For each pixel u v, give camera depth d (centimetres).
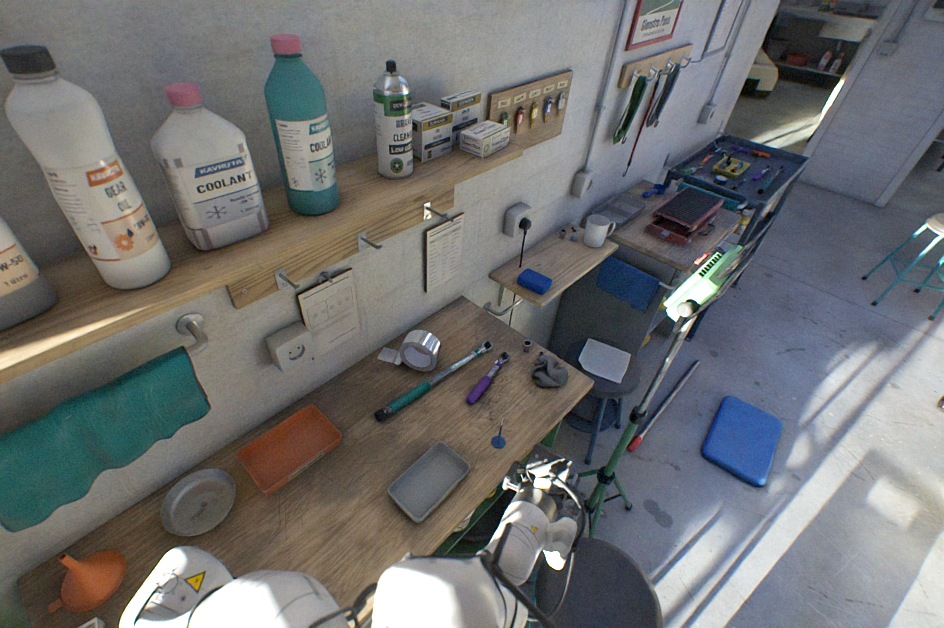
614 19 133.7
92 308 56.3
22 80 43.9
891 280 316.7
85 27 54.1
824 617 161.5
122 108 60.5
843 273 320.8
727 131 524.8
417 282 127.7
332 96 81.3
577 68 132.4
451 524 93.7
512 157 97.8
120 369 78.0
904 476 204.1
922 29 336.8
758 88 617.5
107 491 88.2
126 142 62.6
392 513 94.9
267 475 99.8
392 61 74.7
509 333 136.3
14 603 85.6
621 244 180.4
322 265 96.9
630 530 181.6
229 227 65.8
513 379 123.1
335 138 86.0
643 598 117.2
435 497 97.5
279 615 39.0
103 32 55.4
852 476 203.2
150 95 62.0
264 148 77.0
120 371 78.2
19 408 69.5
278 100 62.4
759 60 610.7
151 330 78.5
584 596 117.0
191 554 56.2
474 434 109.8
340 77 80.6
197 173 59.1
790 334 271.3
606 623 112.7
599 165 175.7
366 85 85.2
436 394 118.3
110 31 55.9
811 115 580.0
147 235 57.1
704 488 196.2
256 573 45.9
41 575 83.9
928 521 189.1
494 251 150.1
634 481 197.3
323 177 71.0
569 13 117.5
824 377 246.7
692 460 206.0
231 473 100.1
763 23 233.0
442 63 95.6
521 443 108.5
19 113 44.2
